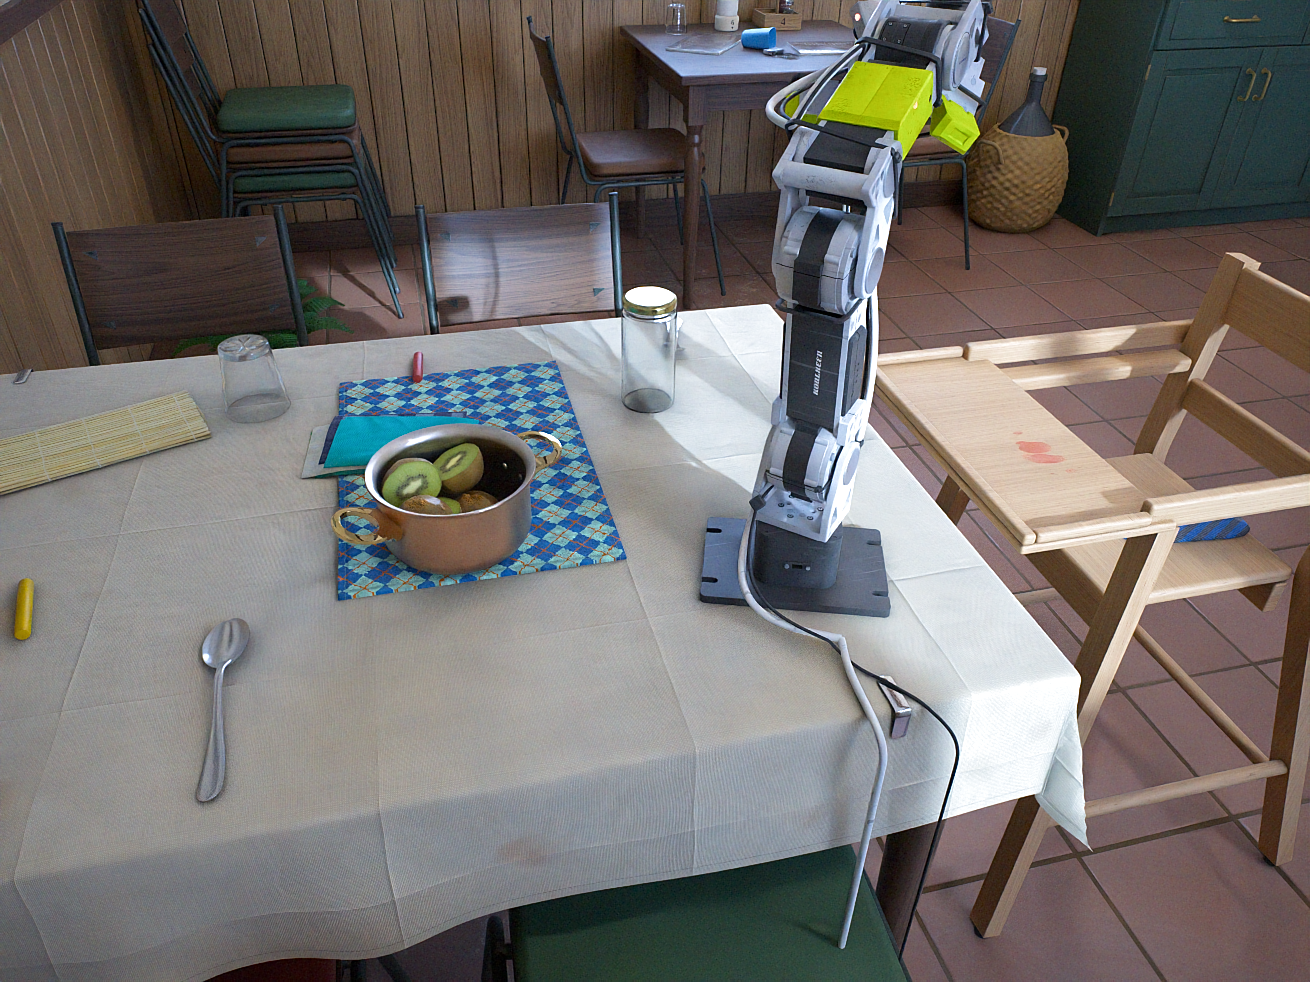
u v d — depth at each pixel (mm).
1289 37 3614
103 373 1295
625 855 840
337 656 874
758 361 1355
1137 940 1468
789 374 864
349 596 935
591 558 988
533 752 789
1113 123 3747
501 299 1730
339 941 790
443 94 3473
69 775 762
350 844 751
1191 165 3822
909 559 1001
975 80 873
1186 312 3337
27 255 1943
